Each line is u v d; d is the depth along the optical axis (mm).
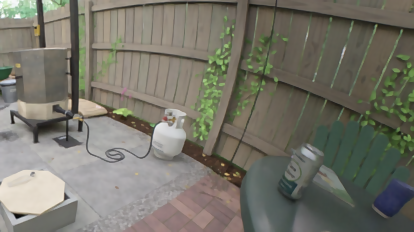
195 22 1232
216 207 1055
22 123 2624
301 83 570
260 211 220
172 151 1484
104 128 2272
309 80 502
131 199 1260
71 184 1468
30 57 1748
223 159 1507
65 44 3263
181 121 1443
